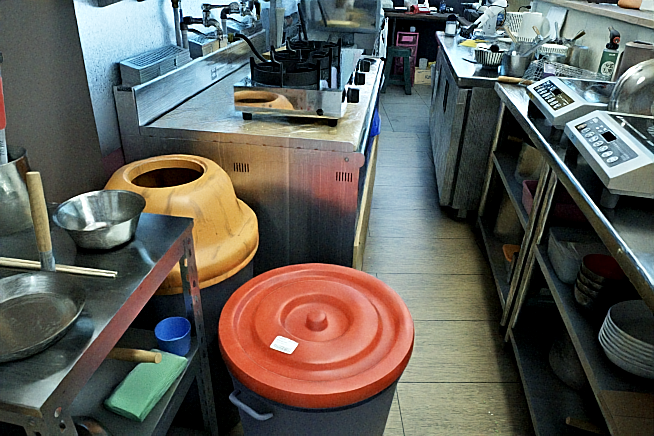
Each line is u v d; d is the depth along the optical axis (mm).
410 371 1619
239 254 1101
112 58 1261
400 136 3848
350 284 1164
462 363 1658
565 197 1739
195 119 1423
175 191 1025
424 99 4961
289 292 1098
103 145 1266
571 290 1277
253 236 1157
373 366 911
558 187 1394
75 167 1160
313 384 863
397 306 1071
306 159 1289
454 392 1542
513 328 1659
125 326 691
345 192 1322
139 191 1017
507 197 2099
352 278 1171
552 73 1682
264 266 1484
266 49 2752
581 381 1387
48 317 626
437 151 2885
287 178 1327
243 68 2123
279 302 1064
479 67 2389
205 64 1737
